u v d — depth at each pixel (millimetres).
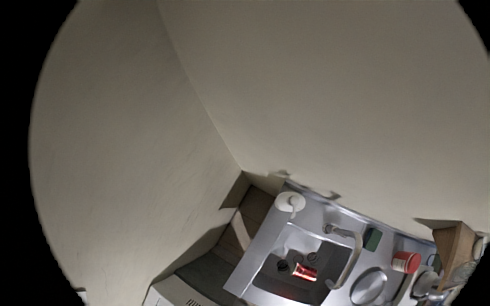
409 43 54
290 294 411
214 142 471
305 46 111
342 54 99
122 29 85
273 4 85
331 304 340
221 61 178
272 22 102
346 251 479
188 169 395
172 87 231
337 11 69
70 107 60
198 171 451
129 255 216
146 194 262
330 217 508
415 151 125
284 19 95
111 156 156
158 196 305
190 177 419
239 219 1285
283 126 248
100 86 100
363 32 73
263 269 543
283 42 117
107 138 140
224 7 101
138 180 230
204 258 803
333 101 150
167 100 235
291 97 180
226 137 470
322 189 432
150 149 241
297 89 163
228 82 214
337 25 80
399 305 210
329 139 212
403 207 248
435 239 193
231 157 658
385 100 109
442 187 121
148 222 285
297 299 381
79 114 79
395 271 358
